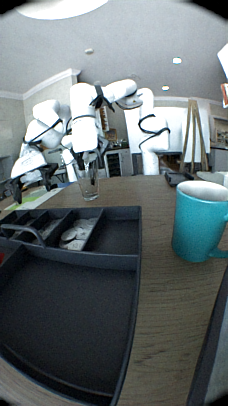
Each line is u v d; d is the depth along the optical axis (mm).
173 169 4230
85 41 645
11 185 249
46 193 582
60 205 409
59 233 179
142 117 583
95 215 216
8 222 242
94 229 160
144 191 416
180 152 1778
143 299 116
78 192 510
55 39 470
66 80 1480
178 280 127
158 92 2639
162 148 599
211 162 2688
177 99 2877
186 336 62
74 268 127
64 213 229
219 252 118
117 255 110
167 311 95
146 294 121
